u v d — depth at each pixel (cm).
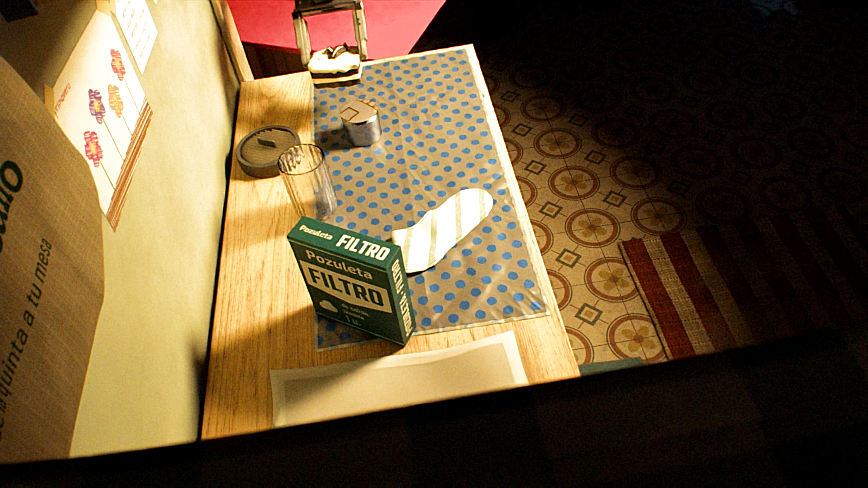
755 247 185.3
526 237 90.6
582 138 225.0
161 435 67.2
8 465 10.1
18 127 35.4
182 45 95.3
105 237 62.3
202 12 108.6
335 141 109.2
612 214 200.3
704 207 198.2
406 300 77.1
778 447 8.7
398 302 75.2
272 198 101.5
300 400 77.1
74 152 41.2
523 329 80.8
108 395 57.7
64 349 35.2
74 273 38.0
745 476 8.4
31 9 42.2
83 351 37.2
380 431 9.9
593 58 255.6
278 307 87.1
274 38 138.4
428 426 9.8
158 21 86.4
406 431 9.8
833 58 241.7
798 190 198.8
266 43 137.4
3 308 30.7
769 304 172.3
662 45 256.8
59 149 39.2
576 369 76.4
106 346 59.0
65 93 58.3
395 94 116.1
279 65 232.6
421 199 97.8
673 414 9.5
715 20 265.2
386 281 71.5
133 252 68.0
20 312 32.0
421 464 9.4
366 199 99.1
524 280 85.7
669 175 208.8
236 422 76.4
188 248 84.4
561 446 9.3
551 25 274.5
